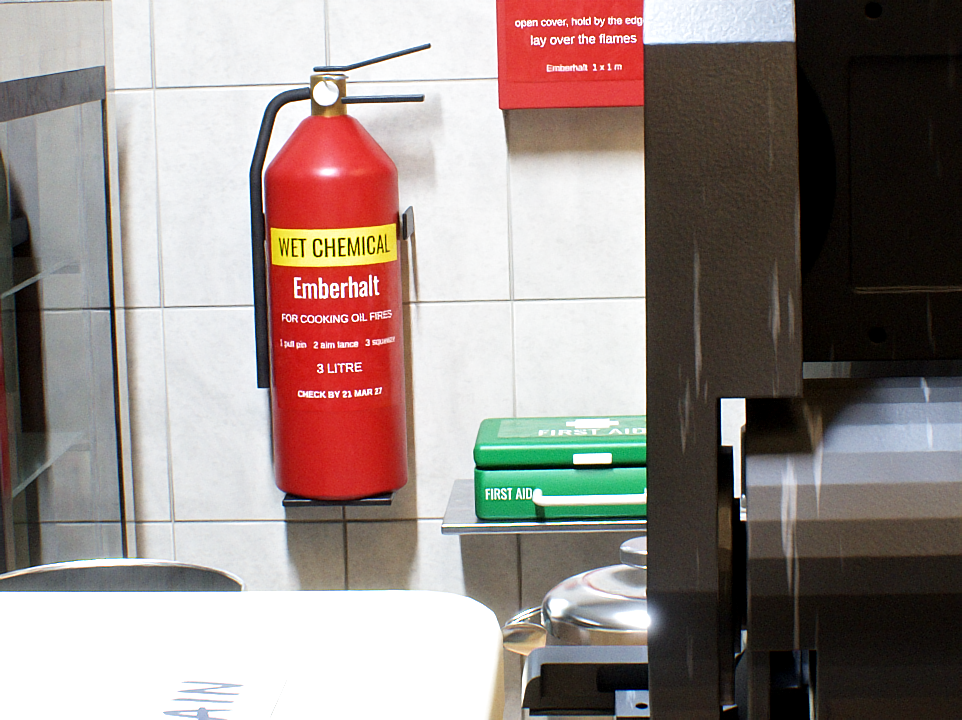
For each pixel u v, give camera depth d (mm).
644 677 654
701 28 362
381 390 2693
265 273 2825
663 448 349
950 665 341
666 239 355
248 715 790
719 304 352
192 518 2858
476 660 817
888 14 369
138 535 2862
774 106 357
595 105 2720
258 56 2800
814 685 355
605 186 2803
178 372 2841
